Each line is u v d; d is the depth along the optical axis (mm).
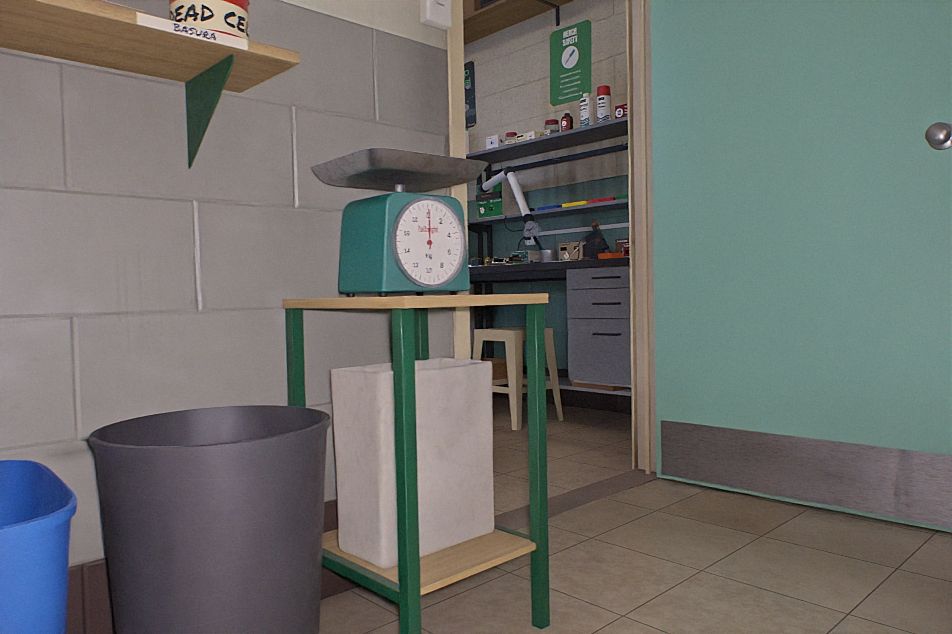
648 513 1935
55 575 742
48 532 726
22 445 1063
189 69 1146
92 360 1127
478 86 4196
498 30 4042
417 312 1507
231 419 1178
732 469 2098
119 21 944
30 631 719
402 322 1051
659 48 2211
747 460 2064
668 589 1441
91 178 1123
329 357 1431
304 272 1389
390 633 1279
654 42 2223
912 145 1736
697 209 2143
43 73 1075
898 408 1782
